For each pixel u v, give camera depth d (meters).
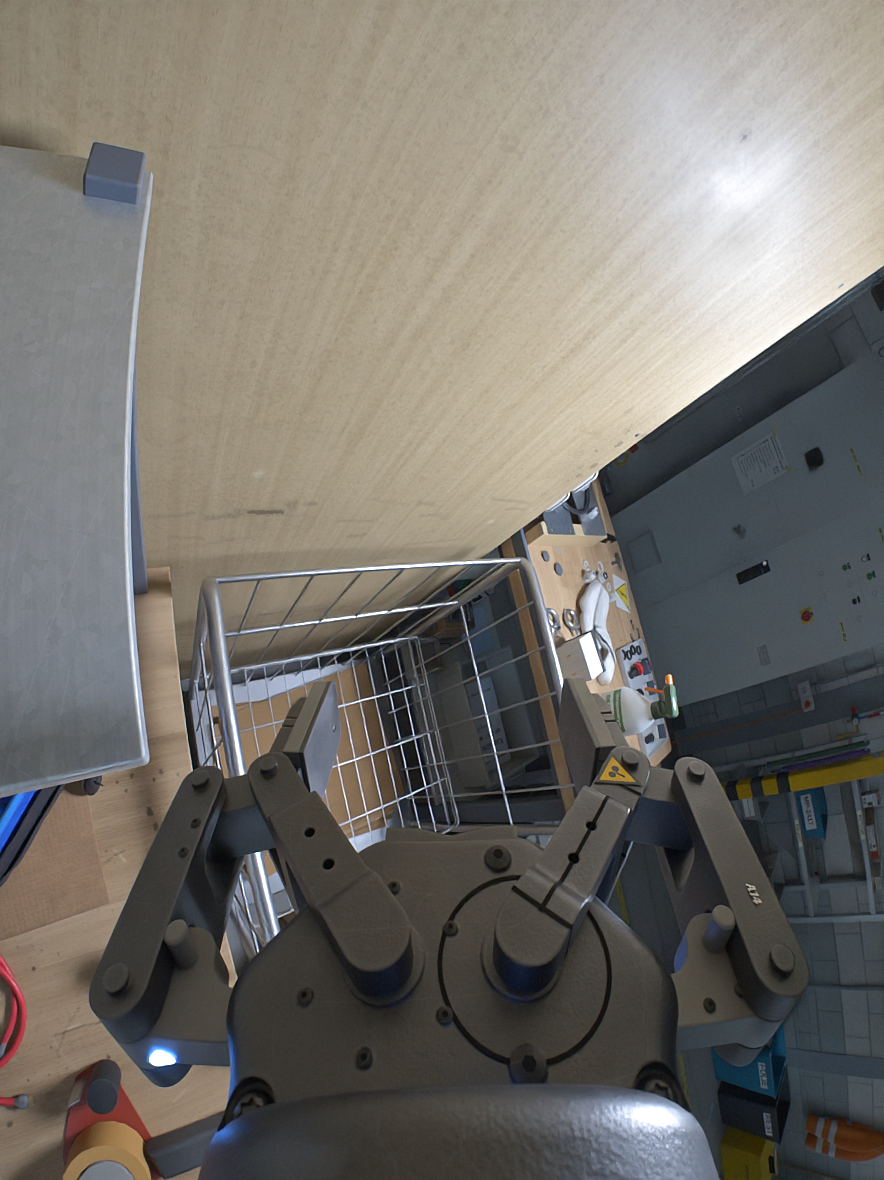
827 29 0.167
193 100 0.159
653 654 2.744
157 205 0.198
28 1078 0.277
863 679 2.152
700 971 0.067
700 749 3.077
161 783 0.486
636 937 0.069
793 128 0.244
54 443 0.119
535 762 1.771
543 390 0.540
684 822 0.102
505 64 0.195
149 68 0.135
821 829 2.111
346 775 1.335
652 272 0.388
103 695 0.115
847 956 2.166
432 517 0.802
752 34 0.180
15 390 0.111
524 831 1.021
